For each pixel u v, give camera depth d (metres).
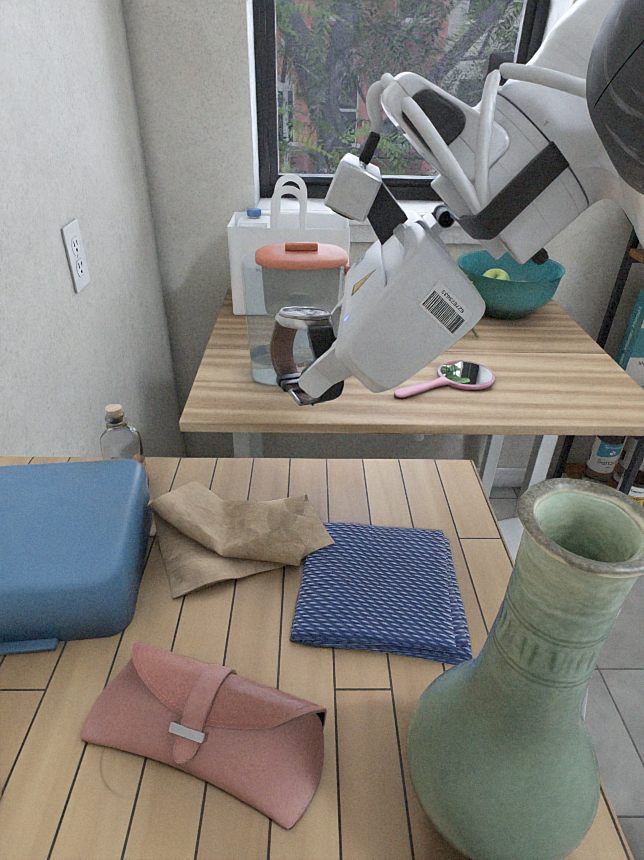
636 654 1.457
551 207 0.302
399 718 0.389
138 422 1.389
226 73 1.316
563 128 0.282
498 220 0.295
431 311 0.277
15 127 0.799
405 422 0.989
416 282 0.273
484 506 0.578
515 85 0.294
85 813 0.337
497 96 0.299
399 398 1.059
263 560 0.500
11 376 0.794
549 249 1.556
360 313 0.307
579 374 1.155
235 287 1.347
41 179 0.878
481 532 0.546
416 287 0.273
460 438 1.912
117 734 0.365
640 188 0.223
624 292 1.629
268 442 1.910
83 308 1.045
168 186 1.452
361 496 0.587
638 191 0.228
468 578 0.497
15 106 0.799
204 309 1.641
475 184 0.292
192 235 1.522
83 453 1.051
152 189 1.456
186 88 1.332
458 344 1.267
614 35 0.197
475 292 0.291
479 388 1.086
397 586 0.478
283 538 0.501
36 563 0.419
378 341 0.283
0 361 0.766
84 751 0.367
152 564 0.503
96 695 0.399
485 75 0.294
